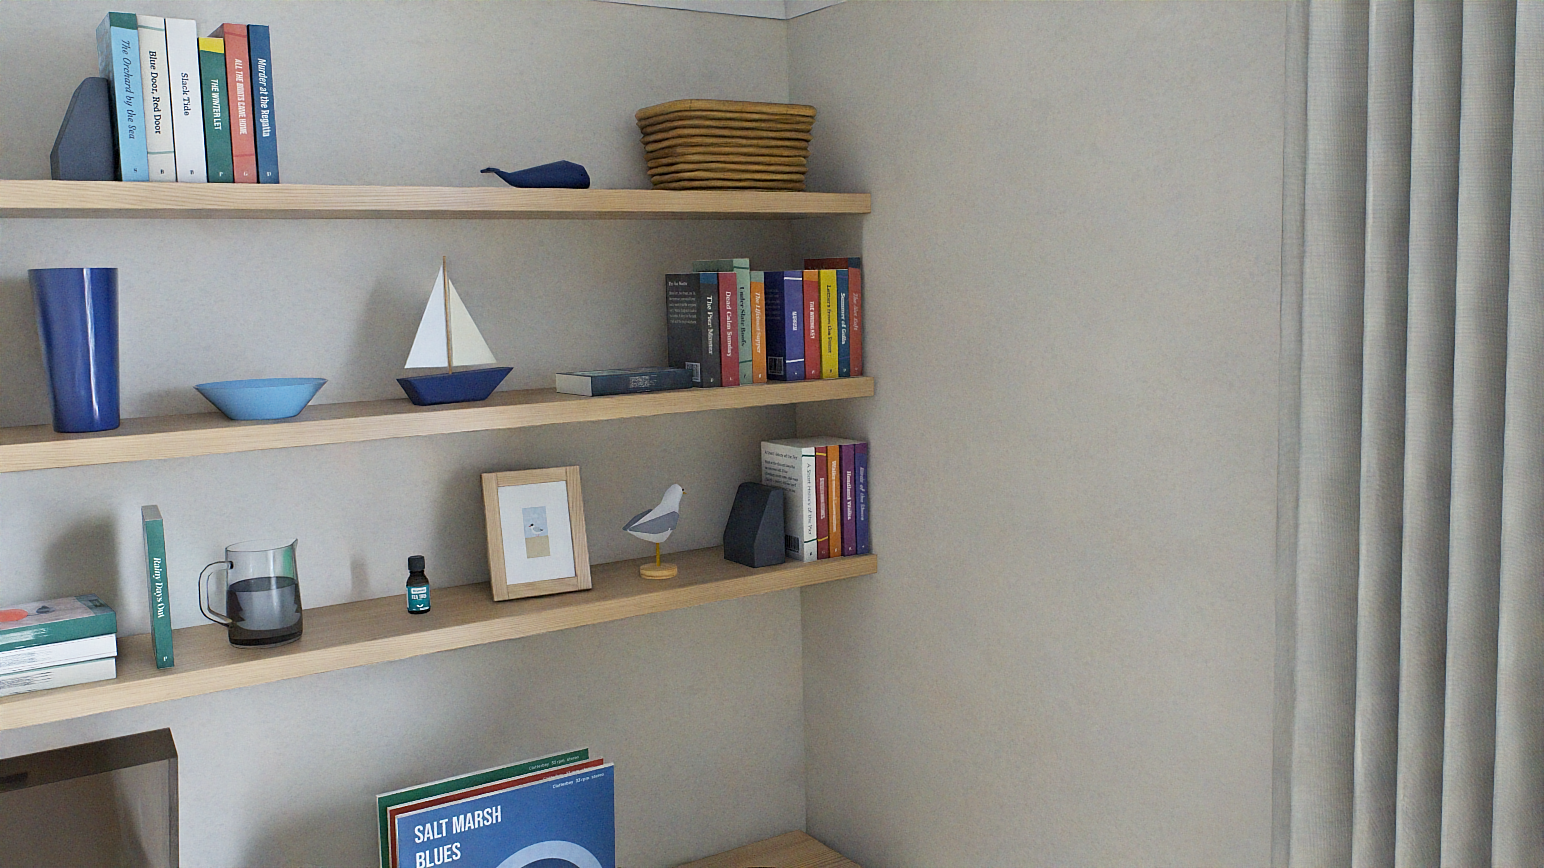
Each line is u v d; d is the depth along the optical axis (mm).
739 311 2078
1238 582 1627
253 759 1933
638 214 2023
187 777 1885
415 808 1786
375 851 2045
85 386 1622
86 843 1820
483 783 1892
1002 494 1969
